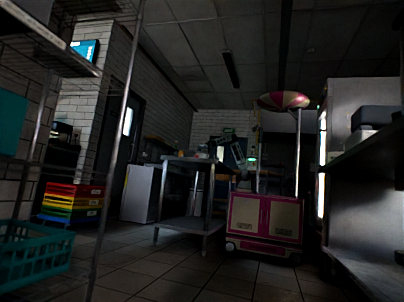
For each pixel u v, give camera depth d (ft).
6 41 3.662
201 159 7.707
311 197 13.463
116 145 3.508
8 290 2.401
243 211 8.107
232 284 5.250
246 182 9.103
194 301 4.246
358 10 9.371
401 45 2.765
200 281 5.205
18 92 3.877
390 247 6.536
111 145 12.305
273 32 11.177
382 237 6.629
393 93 7.268
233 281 5.435
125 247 7.182
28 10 2.207
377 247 6.614
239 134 21.390
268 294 4.933
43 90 4.103
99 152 11.497
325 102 8.048
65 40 4.656
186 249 7.786
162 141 15.483
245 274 6.012
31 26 2.225
